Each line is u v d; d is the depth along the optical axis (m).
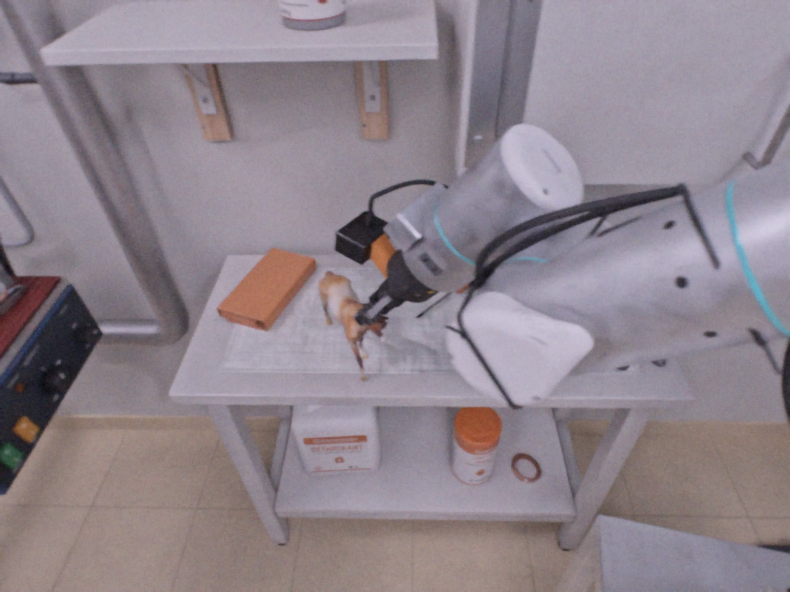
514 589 1.251
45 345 0.751
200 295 1.202
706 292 0.302
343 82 0.851
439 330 0.911
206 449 1.549
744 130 0.640
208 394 0.824
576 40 0.573
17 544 1.358
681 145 0.656
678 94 0.611
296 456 1.285
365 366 0.856
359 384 0.830
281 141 0.927
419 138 0.916
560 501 1.185
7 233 1.090
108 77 0.856
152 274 1.035
